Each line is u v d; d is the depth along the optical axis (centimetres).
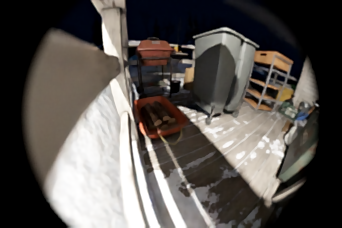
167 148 68.5
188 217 30.3
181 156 62.9
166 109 105.6
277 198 23.3
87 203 14.4
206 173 50.8
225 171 50.3
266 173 42.1
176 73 196.2
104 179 26.2
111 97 78.6
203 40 70.1
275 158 49.9
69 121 5.4
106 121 50.6
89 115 38.0
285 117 107.4
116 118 66.9
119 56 37.8
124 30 55.9
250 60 65.3
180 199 38.4
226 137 77.0
